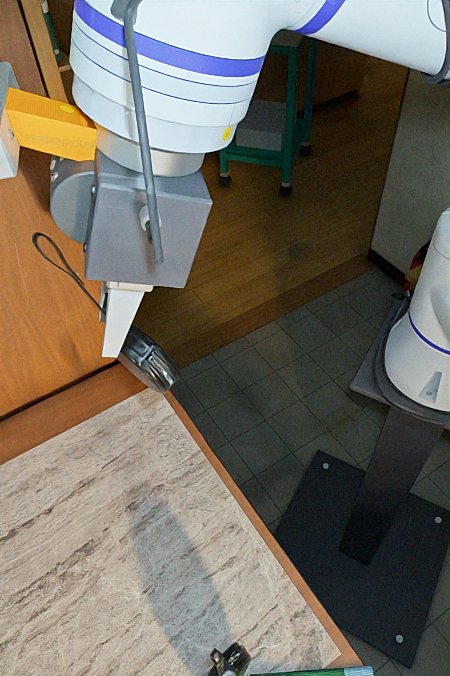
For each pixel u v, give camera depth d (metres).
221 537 0.680
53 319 0.755
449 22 0.242
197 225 0.303
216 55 0.239
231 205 2.776
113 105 0.257
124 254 0.307
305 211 2.715
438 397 0.818
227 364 2.082
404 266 2.267
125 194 0.278
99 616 0.625
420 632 1.434
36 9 0.499
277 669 0.582
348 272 2.396
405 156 1.990
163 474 0.742
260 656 0.591
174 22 0.225
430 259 0.720
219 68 0.244
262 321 2.221
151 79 0.241
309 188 2.848
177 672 0.584
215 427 1.897
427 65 0.281
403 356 0.839
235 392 1.993
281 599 0.629
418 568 1.542
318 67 3.144
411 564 1.550
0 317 0.702
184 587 0.642
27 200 0.616
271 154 2.679
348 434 1.855
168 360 0.425
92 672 0.588
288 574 0.648
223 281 2.396
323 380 2.012
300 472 1.769
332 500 1.688
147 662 0.592
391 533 1.611
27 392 0.821
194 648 0.599
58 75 0.548
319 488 1.716
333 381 2.007
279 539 1.614
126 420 0.803
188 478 0.736
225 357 2.106
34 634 0.615
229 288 2.365
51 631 0.617
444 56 0.270
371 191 2.806
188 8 0.221
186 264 0.323
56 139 0.287
